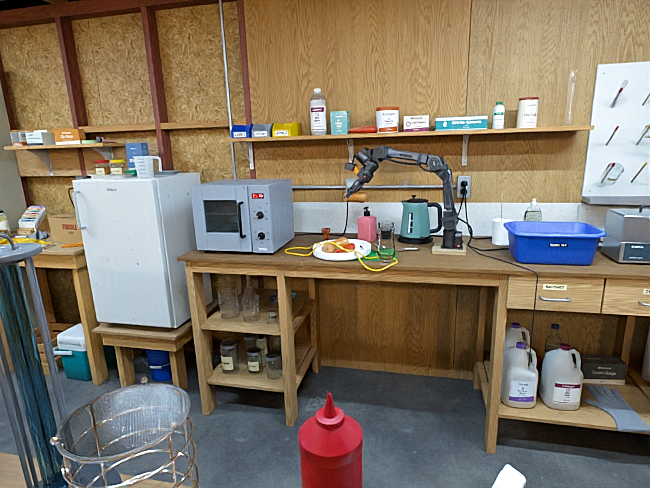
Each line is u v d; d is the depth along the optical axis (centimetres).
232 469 184.7
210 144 258.8
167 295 219.2
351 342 259.7
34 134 257.3
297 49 224.2
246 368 230.3
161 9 244.1
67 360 258.2
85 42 261.5
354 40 216.5
